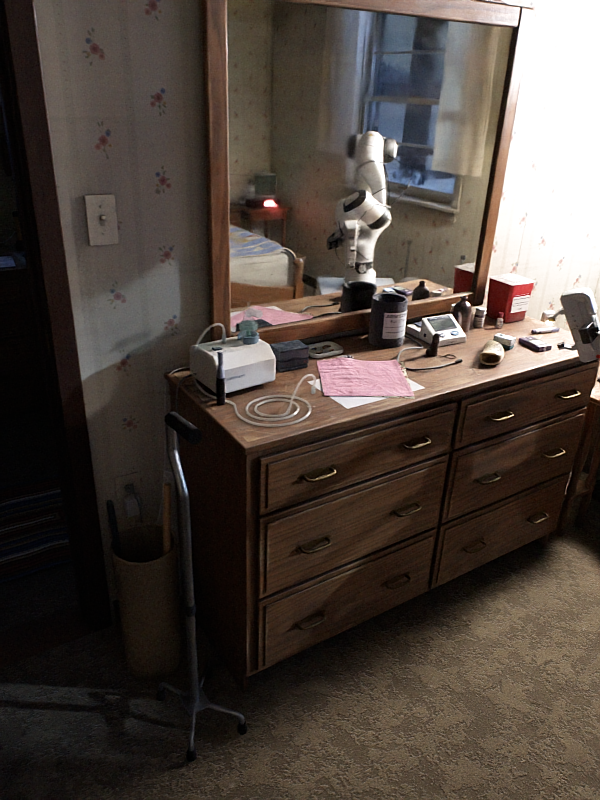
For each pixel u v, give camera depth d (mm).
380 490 1652
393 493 1687
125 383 1663
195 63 1444
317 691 1757
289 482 1462
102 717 1662
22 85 1269
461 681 1804
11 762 1544
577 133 2216
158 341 1667
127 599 1636
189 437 1224
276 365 1719
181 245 1597
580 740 1651
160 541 1737
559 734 1664
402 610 2043
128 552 1725
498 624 2004
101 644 1877
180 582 1891
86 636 1902
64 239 1441
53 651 1848
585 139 2250
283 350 1695
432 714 1705
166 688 1686
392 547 1793
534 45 1956
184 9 1387
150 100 1423
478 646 1921
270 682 1778
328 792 1505
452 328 1968
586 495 2407
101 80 1355
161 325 1654
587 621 2029
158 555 1761
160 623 1680
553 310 2547
